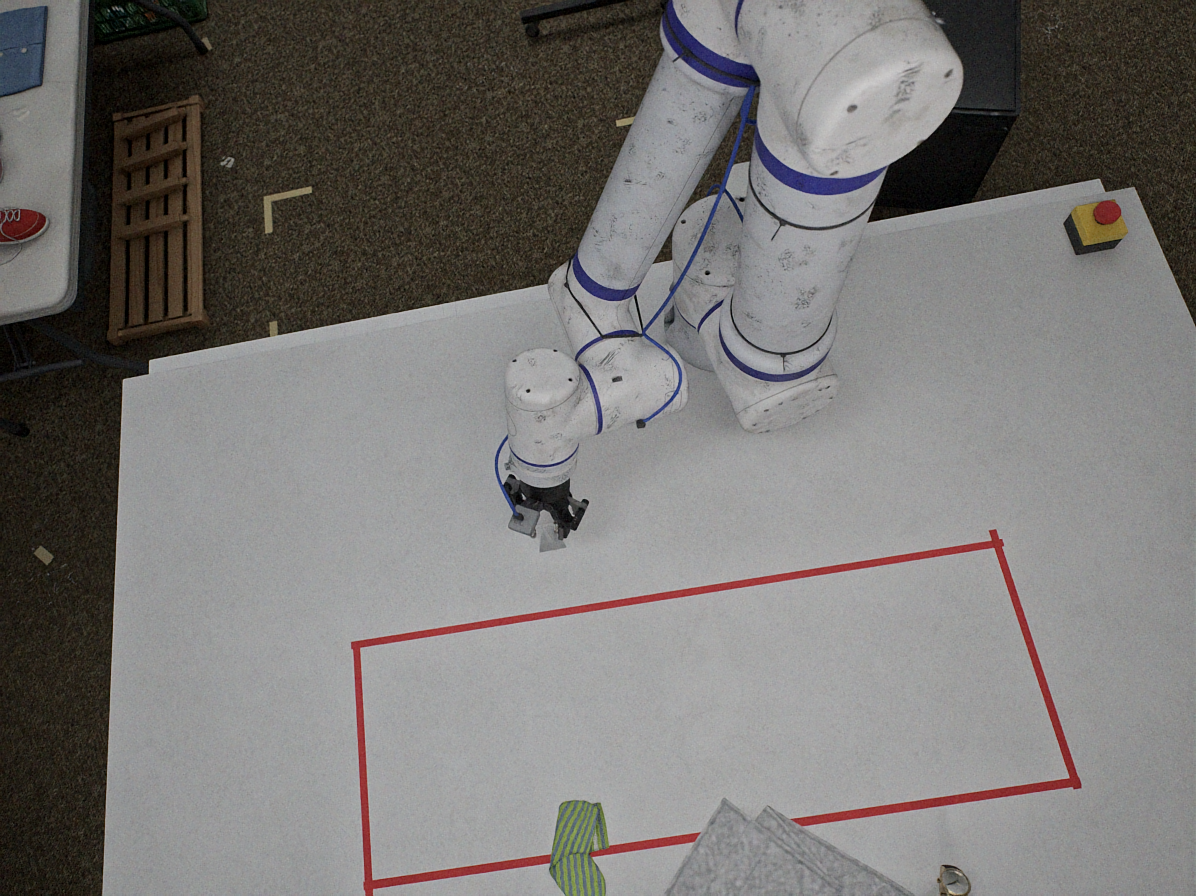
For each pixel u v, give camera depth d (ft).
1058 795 4.010
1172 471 4.439
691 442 4.762
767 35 2.238
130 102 9.597
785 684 4.296
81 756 7.263
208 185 9.103
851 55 2.060
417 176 8.858
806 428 4.720
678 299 4.498
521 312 5.141
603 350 3.790
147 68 9.737
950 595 4.353
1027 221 4.989
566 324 3.933
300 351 5.212
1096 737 4.073
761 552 4.524
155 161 9.084
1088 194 5.015
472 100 9.105
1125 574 4.298
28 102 6.499
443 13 9.544
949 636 4.289
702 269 4.060
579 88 9.010
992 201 5.065
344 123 9.184
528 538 4.680
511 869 4.151
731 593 4.470
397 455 4.921
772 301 3.223
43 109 6.460
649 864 4.095
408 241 8.610
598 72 9.052
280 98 9.390
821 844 4.035
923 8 2.123
